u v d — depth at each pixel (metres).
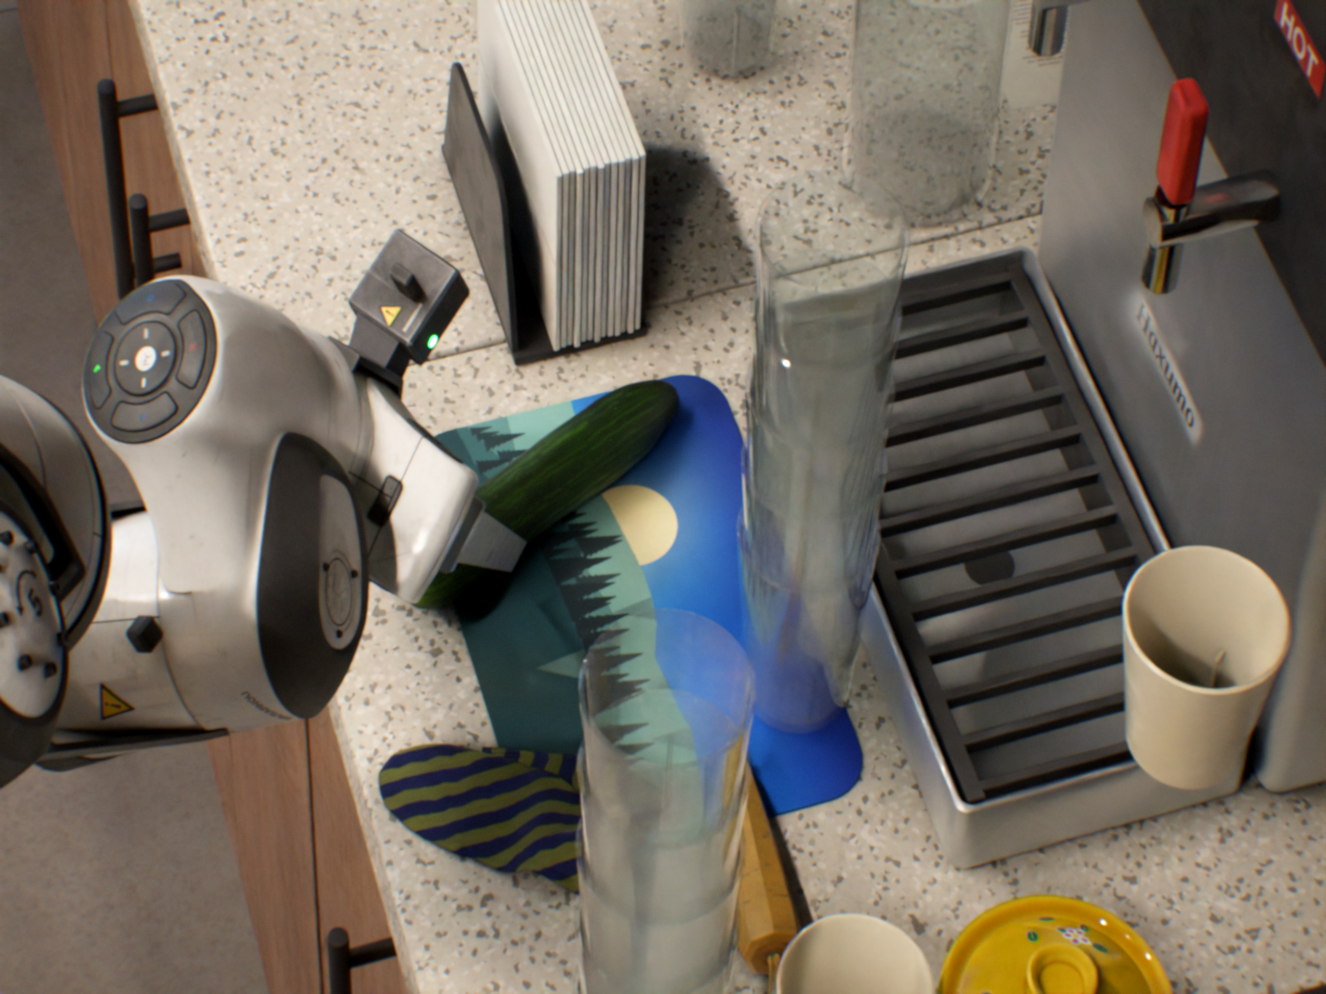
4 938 2.945
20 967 2.929
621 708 1.947
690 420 2.068
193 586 1.661
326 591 1.678
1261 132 1.755
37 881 2.978
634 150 2.013
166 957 2.938
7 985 2.919
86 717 1.696
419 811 1.900
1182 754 1.686
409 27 2.251
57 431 1.478
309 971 2.500
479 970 1.849
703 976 1.851
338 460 1.749
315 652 1.670
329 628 1.679
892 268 2.144
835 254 2.149
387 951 1.995
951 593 1.946
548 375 2.086
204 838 3.007
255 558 1.660
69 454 1.479
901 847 1.901
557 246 2.035
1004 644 1.935
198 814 3.021
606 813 1.773
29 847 2.997
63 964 2.932
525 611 1.984
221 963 2.936
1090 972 1.755
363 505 1.769
